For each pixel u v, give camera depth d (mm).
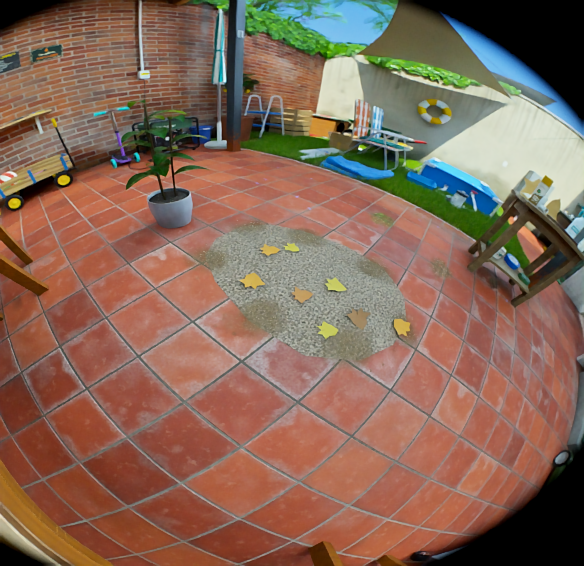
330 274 776
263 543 169
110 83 1054
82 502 220
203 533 200
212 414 465
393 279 770
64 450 338
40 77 554
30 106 775
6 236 628
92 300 682
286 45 1307
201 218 996
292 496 297
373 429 416
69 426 395
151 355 566
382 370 534
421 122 1947
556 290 766
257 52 1347
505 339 550
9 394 416
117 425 423
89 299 682
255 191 1204
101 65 792
